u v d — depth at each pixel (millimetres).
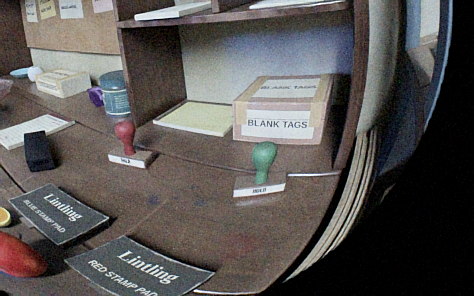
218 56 535
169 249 164
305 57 405
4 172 329
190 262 136
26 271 90
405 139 173
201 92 571
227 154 333
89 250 169
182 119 475
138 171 335
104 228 206
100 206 256
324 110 266
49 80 753
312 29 394
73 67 917
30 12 1076
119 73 593
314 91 310
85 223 203
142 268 126
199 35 562
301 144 287
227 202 225
